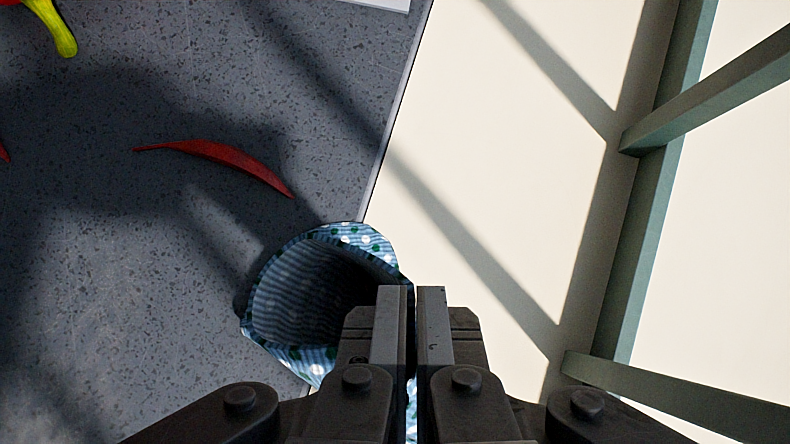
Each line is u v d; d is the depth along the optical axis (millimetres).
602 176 316
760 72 202
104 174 307
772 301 310
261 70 317
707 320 308
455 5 326
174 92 314
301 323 182
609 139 319
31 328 296
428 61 321
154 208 306
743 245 313
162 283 301
